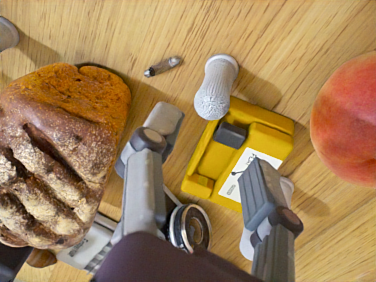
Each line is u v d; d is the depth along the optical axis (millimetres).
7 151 234
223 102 226
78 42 280
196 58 265
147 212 90
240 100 275
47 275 562
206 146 292
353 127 194
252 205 140
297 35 238
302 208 343
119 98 266
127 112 271
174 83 284
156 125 133
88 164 234
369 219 306
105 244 421
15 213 260
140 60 277
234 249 411
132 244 66
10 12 277
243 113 266
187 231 339
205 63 266
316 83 257
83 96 246
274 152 262
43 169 227
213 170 308
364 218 312
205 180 309
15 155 225
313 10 226
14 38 285
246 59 257
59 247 313
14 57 303
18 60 304
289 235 120
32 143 223
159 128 131
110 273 61
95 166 239
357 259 299
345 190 316
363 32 229
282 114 280
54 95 235
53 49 289
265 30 241
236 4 234
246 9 235
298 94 266
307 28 234
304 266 360
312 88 260
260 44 248
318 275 335
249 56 255
